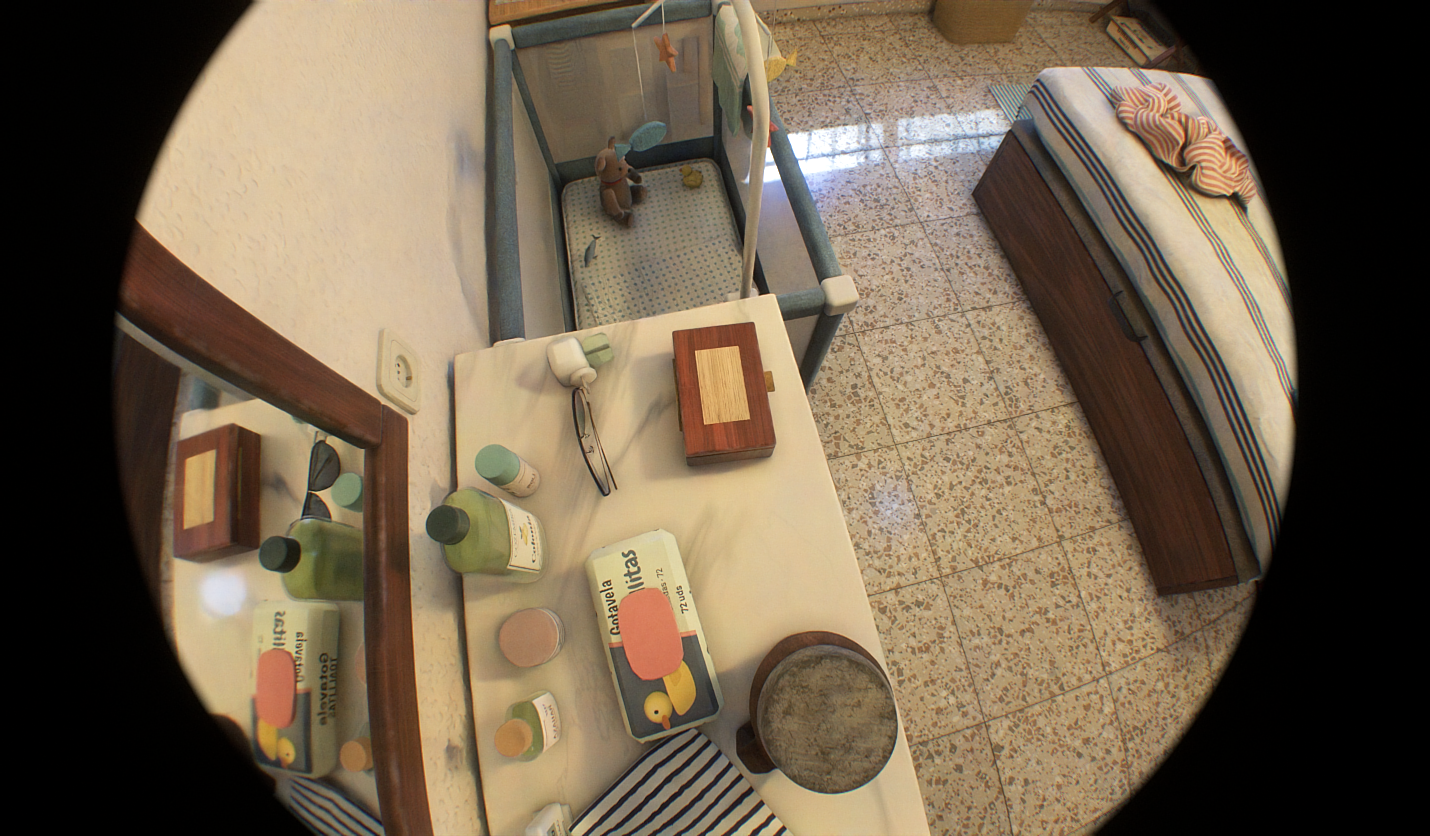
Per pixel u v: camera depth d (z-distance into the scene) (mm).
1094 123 1300
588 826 484
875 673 400
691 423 614
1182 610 1331
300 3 447
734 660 564
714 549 612
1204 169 1132
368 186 578
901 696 1293
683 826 491
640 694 504
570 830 480
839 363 1672
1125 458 1433
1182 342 1153
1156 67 2333
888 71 2241
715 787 507
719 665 562
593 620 583
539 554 577
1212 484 1134
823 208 1924
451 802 471
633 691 505
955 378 1643
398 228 644
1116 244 1302
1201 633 1297
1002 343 1689
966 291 1770
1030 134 1572
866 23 2394
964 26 2235
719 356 647
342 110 534
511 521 513
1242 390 1004
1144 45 2232
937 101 2159
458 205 891
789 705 396
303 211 445
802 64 2262
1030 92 1481
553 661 566
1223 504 1102
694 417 617
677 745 517
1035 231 1640
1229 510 1088
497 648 572
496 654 569
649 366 707
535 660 524
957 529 1459
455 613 596
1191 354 1137
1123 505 1465
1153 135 1221
